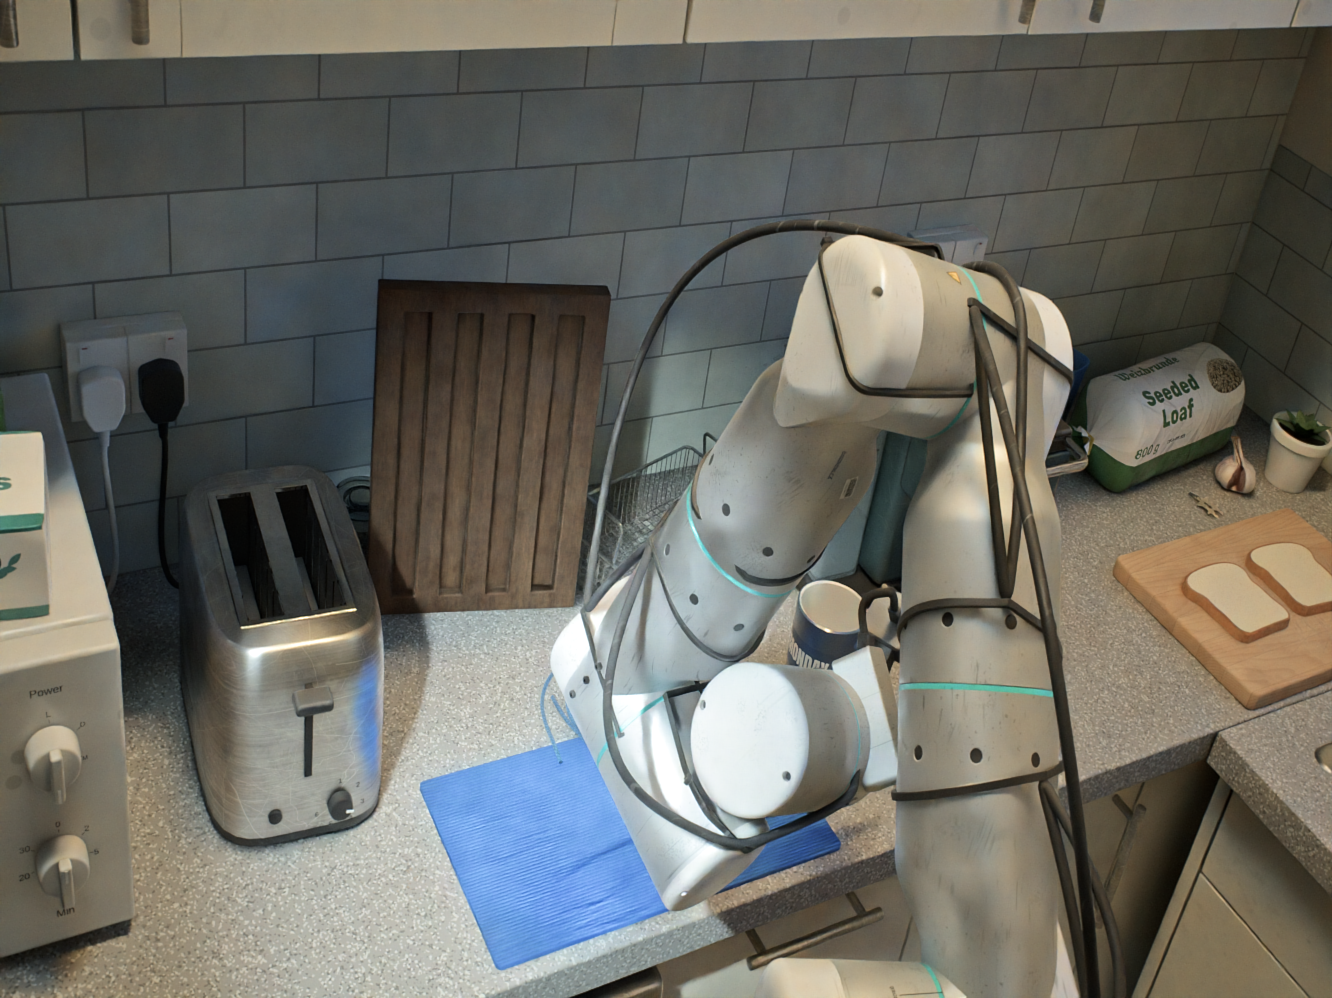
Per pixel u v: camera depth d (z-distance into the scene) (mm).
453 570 1626
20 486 1111
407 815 1409
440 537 1588
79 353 1411
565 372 1541
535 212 1637
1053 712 915
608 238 1702
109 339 1423
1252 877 1748
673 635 1097
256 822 1327
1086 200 2079
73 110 1341
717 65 1664
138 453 1535
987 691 896
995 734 892
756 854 1169
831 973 886
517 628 1640
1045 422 978
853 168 1837
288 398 1593
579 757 1500
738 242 1112
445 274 1617
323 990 1249
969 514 913
